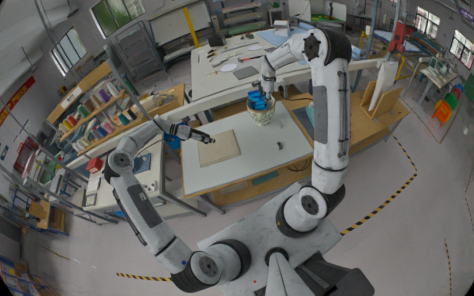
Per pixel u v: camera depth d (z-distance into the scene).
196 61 2.082
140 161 1.037
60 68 2.960
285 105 1.239
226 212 1.580
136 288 1.052
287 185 1.456
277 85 1.143
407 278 0.491
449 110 0.984
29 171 0.539
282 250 0.469
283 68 1.509
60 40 2.259
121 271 1.187
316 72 0.299
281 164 0.936
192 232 1.492
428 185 0.991
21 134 1.694
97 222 1.551
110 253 1.346
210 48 2.336
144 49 4.022
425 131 1.419
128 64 4.332
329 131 0.310
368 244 0.993
